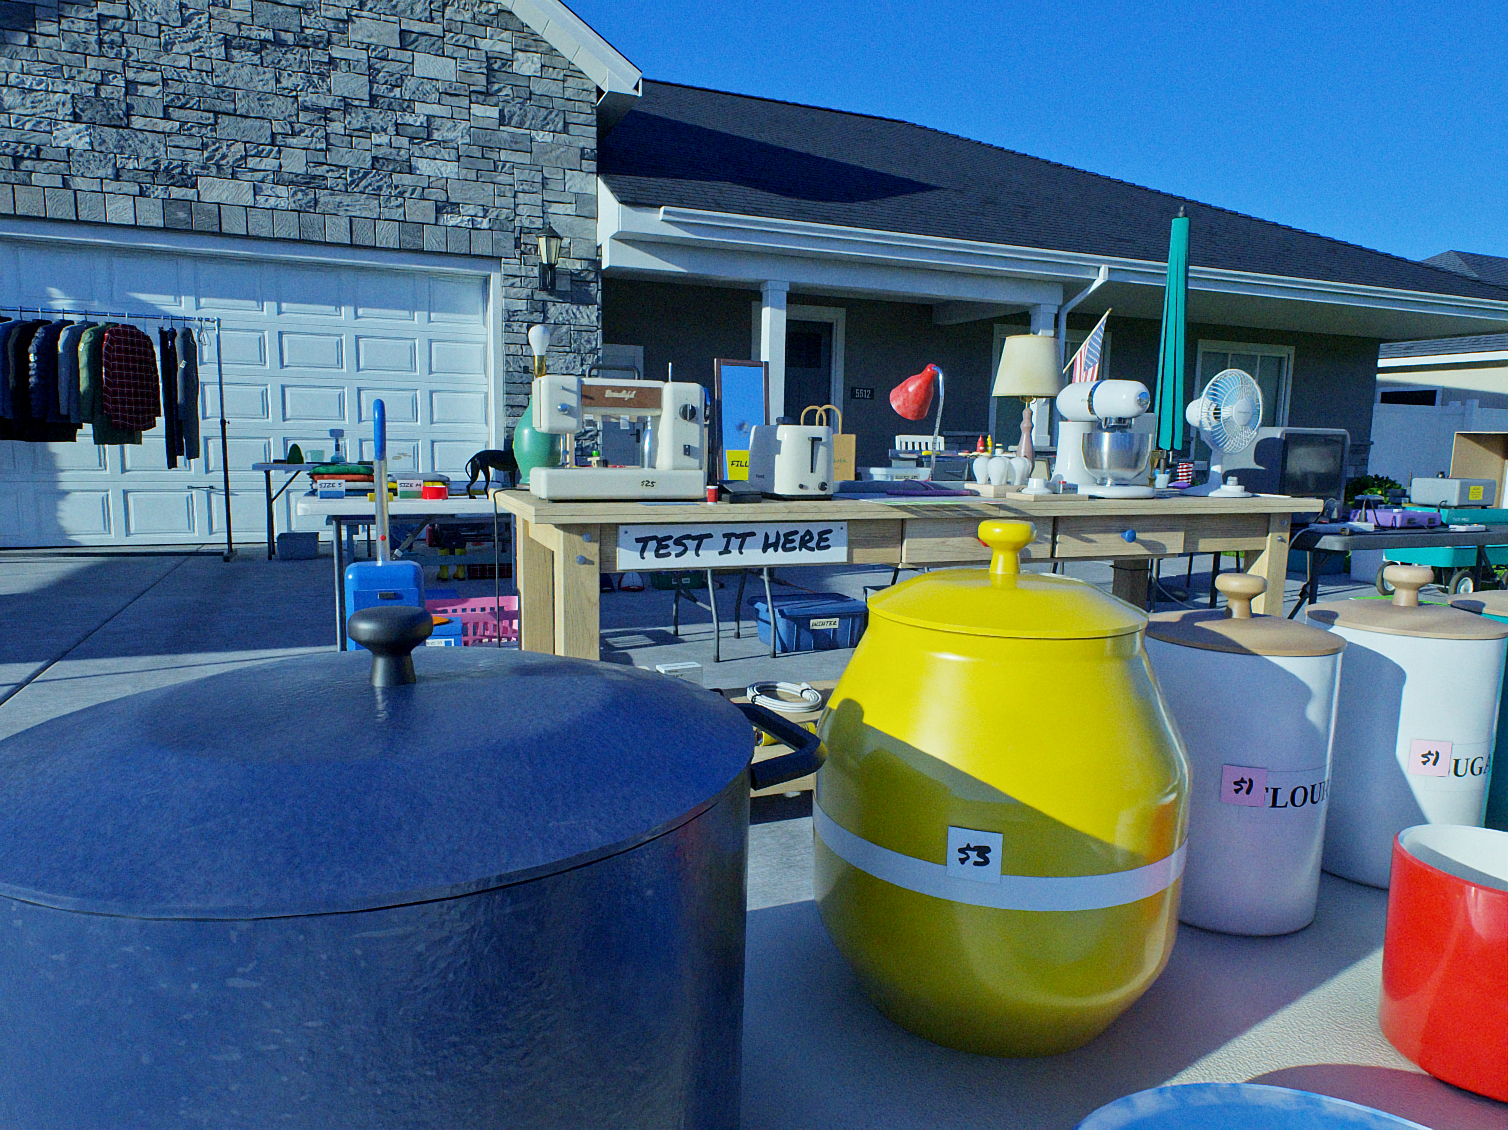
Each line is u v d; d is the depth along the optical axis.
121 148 7.507
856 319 12.009
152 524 8.214
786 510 2.320
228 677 0.348
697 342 11.285
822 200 9.814
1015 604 0.429
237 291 8.221
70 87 7.331
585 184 8.865
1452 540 3.276
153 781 0.256
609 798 0.268
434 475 4.147
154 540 8.234
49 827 0.241
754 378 6.721
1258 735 0.536
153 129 7.562
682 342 11.216
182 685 0.339
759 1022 0.464
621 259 8.652
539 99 8.612
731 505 2.266
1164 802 0.416
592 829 0.253
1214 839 0.550
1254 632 0.547
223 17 7.639
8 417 6.779
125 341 7.062
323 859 0.228
